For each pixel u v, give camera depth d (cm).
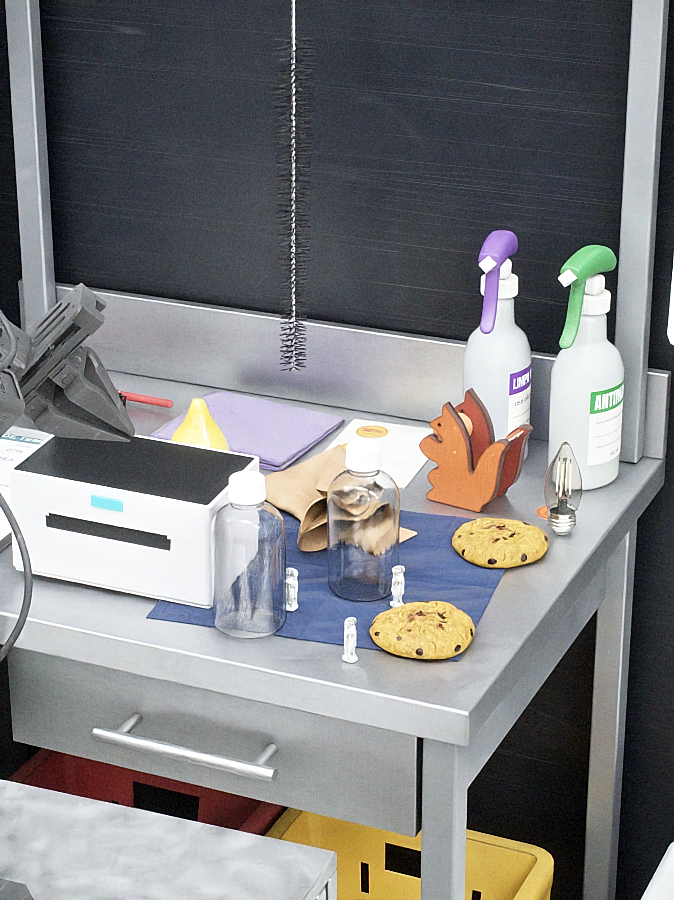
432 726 163.8
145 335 227.9
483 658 170.1
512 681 171.7
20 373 158.7
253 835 165.5
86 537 179.4
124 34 217.9
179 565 177.0
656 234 201.8
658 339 205.6
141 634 174.1
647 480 203.6
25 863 161.9
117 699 179.9
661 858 227.0
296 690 168.0
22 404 152.7
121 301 227.6
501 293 200.2
